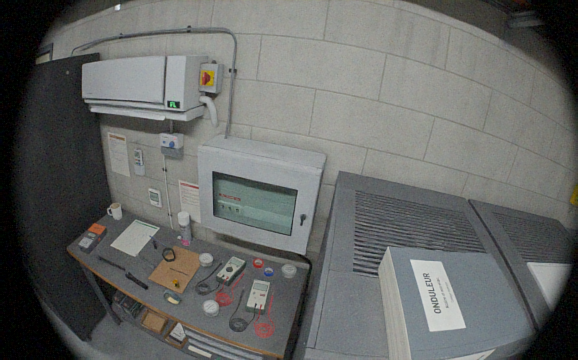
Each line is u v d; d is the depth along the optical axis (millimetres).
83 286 1199
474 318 338
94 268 1004
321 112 1037
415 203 897
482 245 676
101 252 1123
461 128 933
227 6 916
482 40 757
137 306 1448
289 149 1088
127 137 1287
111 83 945
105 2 957
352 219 749
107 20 1007
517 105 817
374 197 905
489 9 684
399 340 338
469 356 276
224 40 982
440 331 322
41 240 853
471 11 718
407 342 310
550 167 861
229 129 1144
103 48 1085
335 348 368
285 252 1363
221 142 1061
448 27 780
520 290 480
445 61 843
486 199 1022
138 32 991
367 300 477
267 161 953
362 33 876
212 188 1048
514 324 301
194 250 1349
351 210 794
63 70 852
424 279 440
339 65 947
